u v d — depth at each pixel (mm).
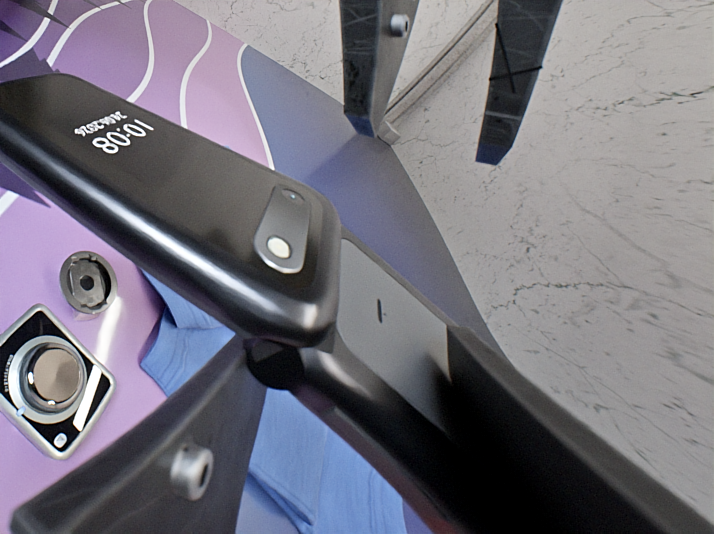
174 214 64
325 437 160
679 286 250
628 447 239
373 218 429
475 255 404
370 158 599
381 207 465
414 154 641
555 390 266
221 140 418
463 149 527
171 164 82
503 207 399
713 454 225
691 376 236
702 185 265
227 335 214
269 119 529
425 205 549
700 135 277
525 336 296
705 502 223
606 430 245
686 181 270
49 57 399
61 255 219
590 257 286
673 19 325
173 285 56
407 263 376
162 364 178
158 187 72
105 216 64
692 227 258
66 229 236
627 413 243
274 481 134
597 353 260
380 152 652
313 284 52
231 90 552
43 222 233
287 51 788
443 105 625
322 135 577
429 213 529
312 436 158
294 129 543
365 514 141
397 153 689
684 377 237
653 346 247
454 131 567
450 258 435
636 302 258
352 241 76
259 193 77
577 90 366
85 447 137
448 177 531
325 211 75
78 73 399
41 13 477
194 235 60
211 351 200
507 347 304
